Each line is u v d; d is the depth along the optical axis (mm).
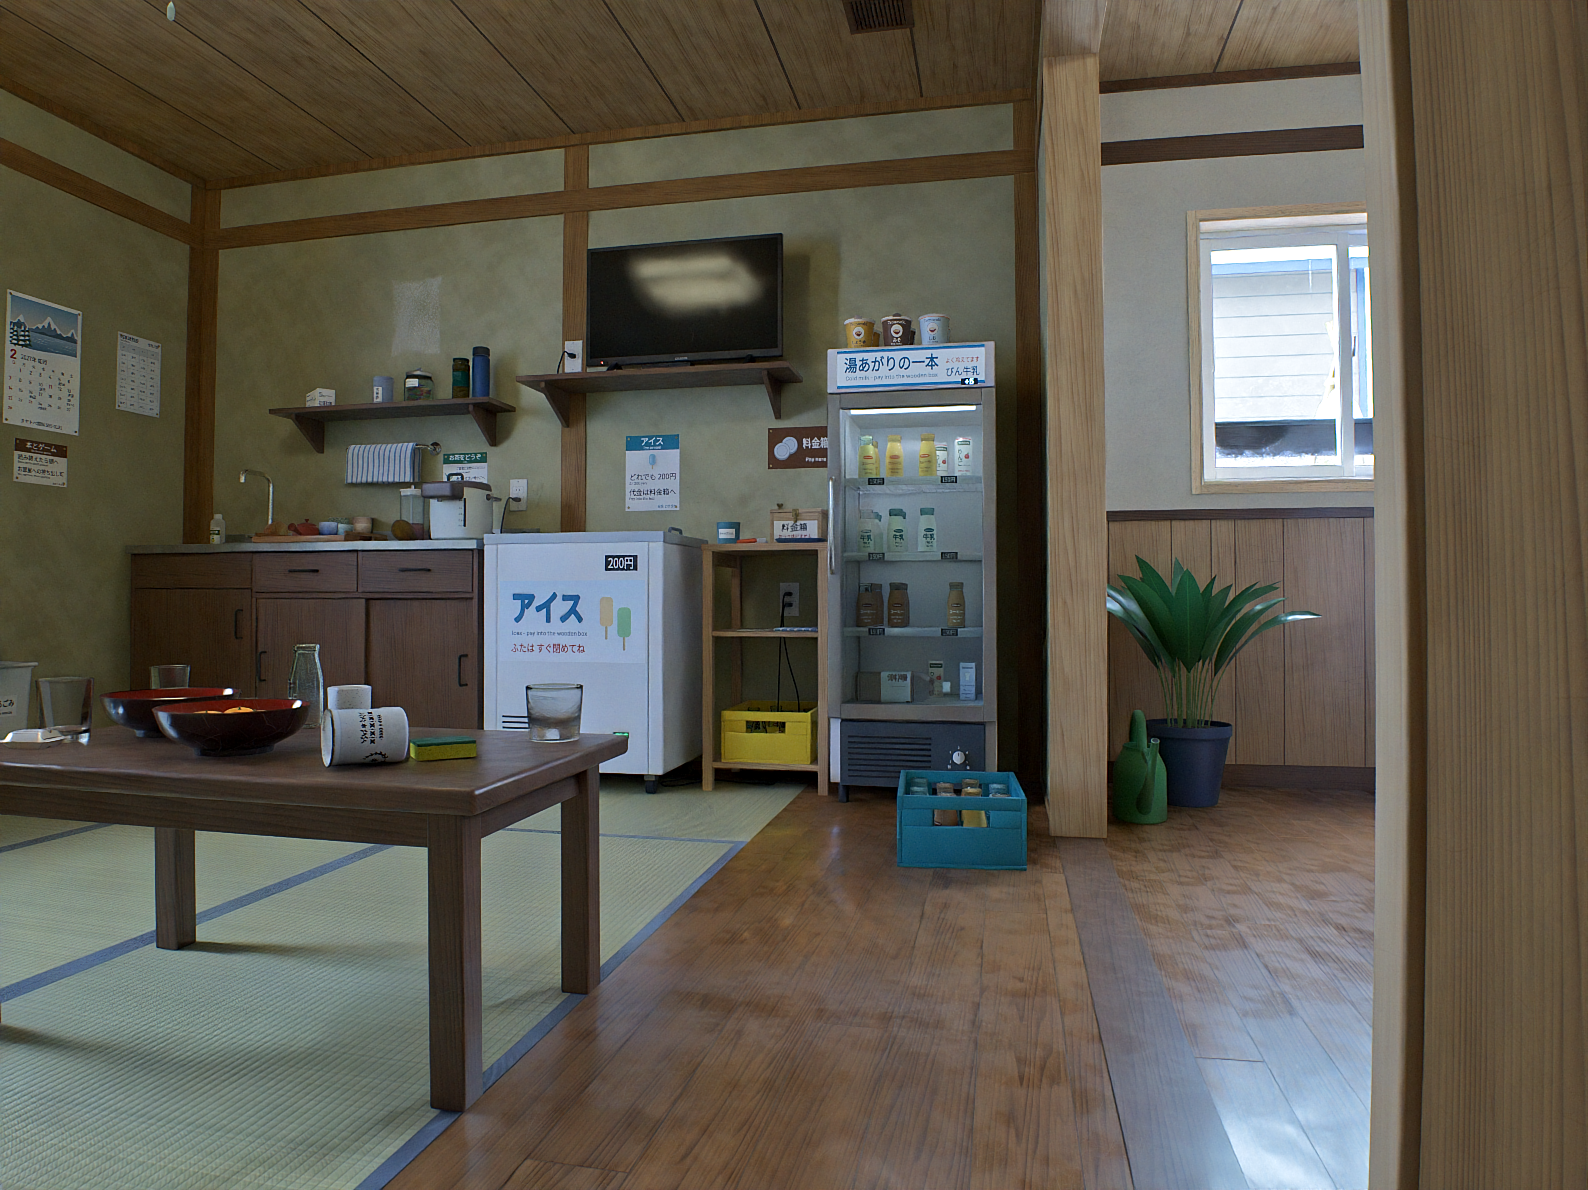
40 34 3031
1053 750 2627
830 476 3052
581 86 3454
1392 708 328
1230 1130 1142
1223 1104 1203
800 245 3643
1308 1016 1458
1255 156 3315
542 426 3847
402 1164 1075
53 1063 1287
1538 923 245
